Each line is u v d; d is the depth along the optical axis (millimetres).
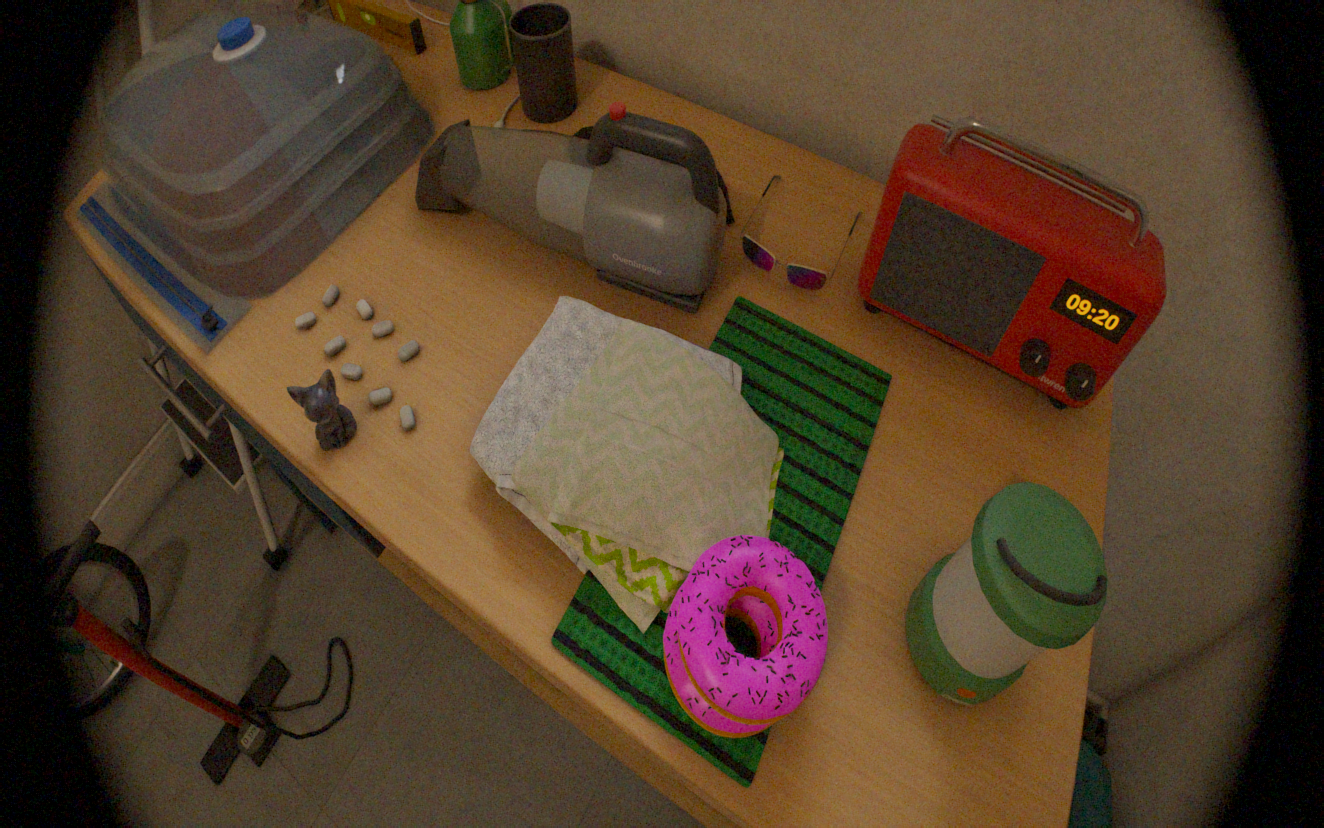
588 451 433
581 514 433
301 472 554
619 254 558
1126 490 807
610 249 558
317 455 510
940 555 478
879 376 564
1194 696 867
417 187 646
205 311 536
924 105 651
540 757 1206
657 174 541
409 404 539
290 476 657
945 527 490
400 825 1127
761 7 683
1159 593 882
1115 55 508
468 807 1152
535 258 637
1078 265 447
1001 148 491
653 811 1162
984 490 508
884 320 604
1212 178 513
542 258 637
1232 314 575
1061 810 380
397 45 863
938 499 503
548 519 429
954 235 490
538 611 448
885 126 693
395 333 581
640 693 418
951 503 502
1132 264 434
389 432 524
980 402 556
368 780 1165
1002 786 390
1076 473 518
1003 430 540
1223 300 574
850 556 476
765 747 405
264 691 1228
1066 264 452
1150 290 427
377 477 501
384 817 1132
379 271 623
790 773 397
